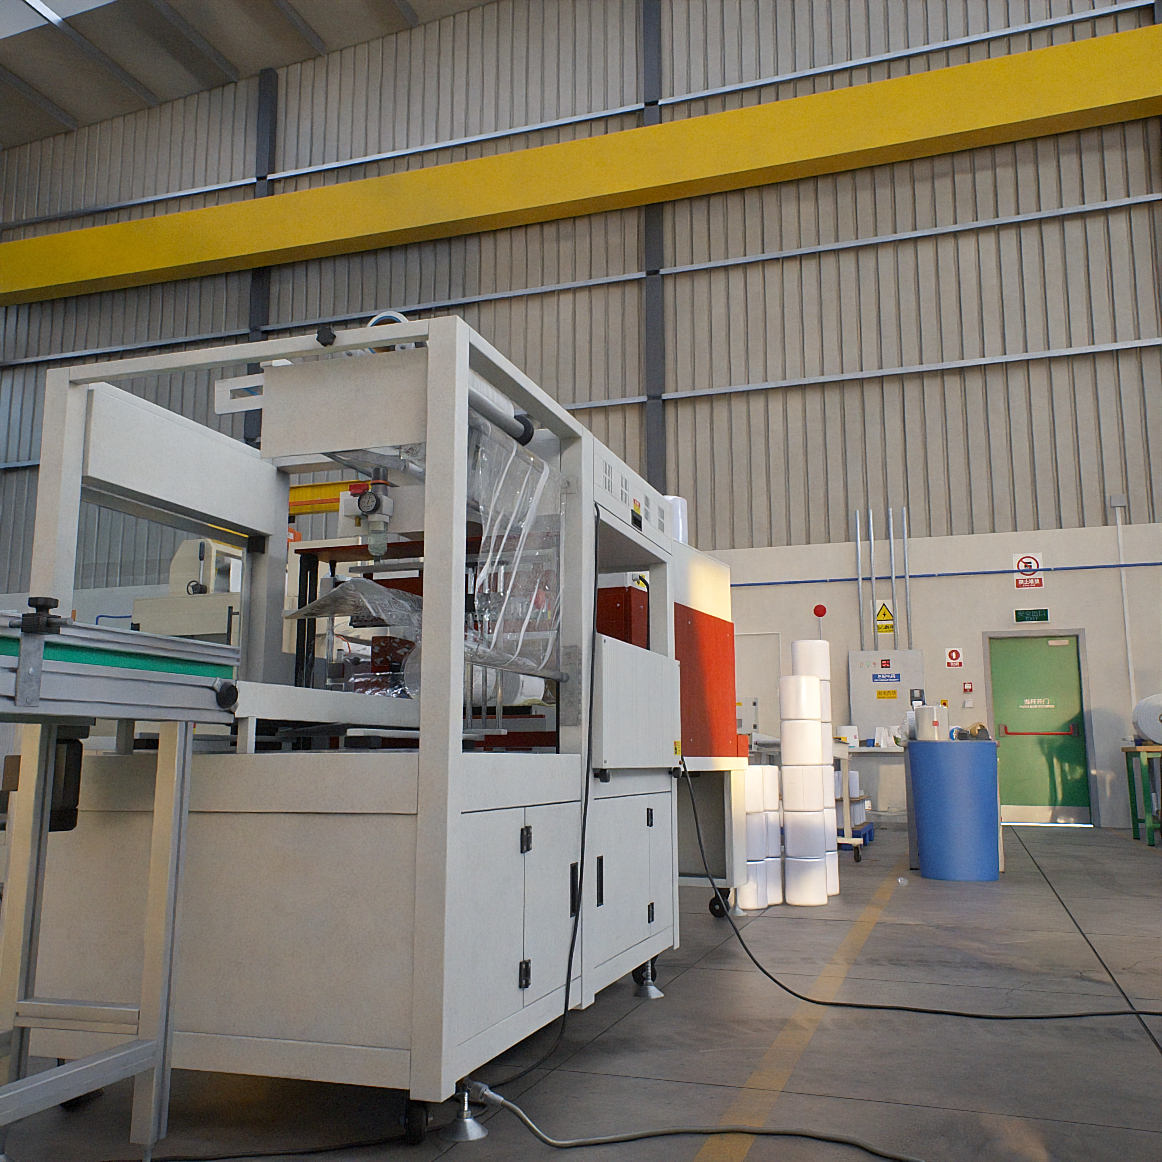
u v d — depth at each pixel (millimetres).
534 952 2305
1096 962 3830
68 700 1695
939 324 13306
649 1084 2360
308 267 16394
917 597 12706
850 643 12865
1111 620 12031
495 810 2154
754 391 13882
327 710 2392
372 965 1954
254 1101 2260
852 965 3729
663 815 3334
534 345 14971
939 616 12598
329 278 16210
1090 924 4718
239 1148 1991
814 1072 2456
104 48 16424
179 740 1915
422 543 3018
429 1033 1895
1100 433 12527
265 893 2043
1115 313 12667
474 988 2022
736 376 13988
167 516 2716
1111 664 11966
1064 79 12292
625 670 2918
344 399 2214
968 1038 2767
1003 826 11739
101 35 16158
